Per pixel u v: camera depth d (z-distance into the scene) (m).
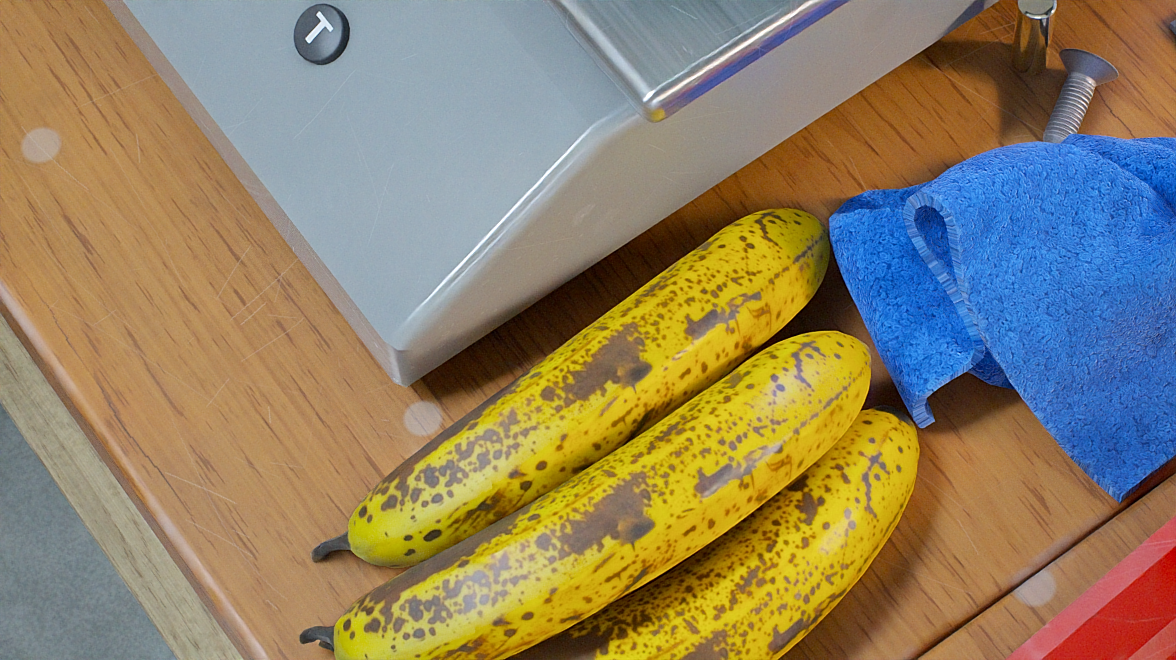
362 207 0.895
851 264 0.905
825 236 0.917
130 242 0.951
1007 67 0.964
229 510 0.909
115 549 1.832
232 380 0.928
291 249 0.947
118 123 0.970
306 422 0.921
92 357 0.934
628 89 0.849
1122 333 0.890
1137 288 0.883
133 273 0.946
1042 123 0.955
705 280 0.875
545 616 0.822
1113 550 0.891
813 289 0.905
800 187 0.949
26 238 0.953
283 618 0.893
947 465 0.905
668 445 0.833
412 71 0.892
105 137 0.968
